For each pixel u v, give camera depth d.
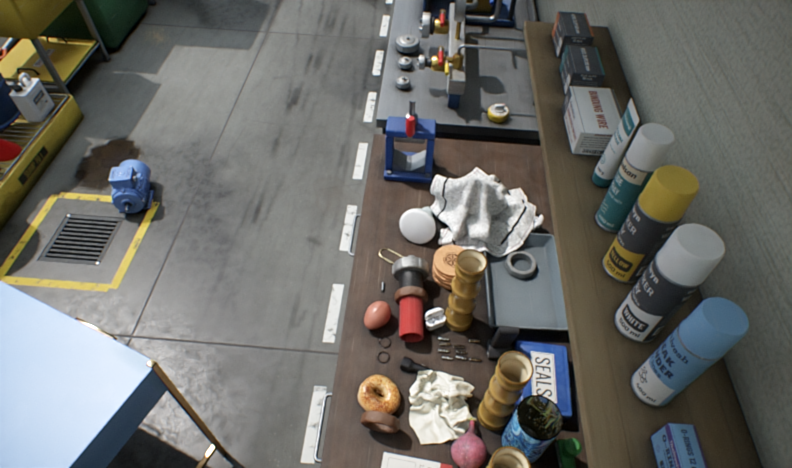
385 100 1.853
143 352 2.136
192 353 2.141
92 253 2.445
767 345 0.658
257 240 2.527
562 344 1.265
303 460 1.891
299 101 3.230
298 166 2.863
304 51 3.587
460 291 1.151
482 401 1.138
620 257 0.791
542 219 1.452
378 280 1.365
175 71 3.387
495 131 1.794
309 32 3.745
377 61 3.537
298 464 1.883
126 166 2.521
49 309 1.387
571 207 0.921
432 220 1.392
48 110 2.820
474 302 1.208
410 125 1.386
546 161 0.999
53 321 1.365
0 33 2.751
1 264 2.385
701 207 0.833
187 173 2.799
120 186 2.494
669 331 0.769
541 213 1.535
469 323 1.263
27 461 1.147
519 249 1.442
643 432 0.672
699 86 0.867
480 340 1.264
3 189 2.502
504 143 1.729
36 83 2.723
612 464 0.645
